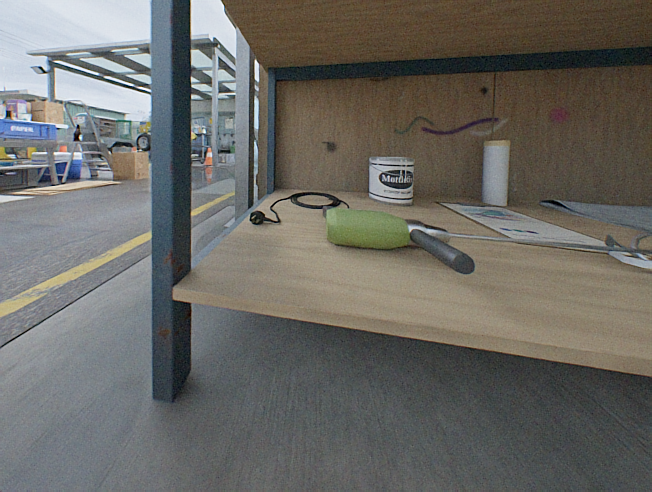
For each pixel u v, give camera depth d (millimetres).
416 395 266
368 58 741
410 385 277
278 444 220
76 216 933
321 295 233
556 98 724
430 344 337
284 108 896
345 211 357
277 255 320
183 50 260
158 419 238
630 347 176
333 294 235
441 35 588
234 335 347
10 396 258
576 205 586
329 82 860
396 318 202
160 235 249
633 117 689
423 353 322
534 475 201
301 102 883
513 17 506
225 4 476
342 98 852
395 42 630
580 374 294
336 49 679
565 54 664
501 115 755
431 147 799
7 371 287
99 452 212
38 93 6138
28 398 256
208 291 237
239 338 342
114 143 6368
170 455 211
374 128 833
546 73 728
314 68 805
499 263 307
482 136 767
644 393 272
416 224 334
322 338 345
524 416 246
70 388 268
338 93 855
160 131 245
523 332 189
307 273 274
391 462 208
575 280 268
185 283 250
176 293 241
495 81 756
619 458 213
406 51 685
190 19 273
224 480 195
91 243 673
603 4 458
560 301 229
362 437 226
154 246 251
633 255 316
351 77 799
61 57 4308
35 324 380
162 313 251
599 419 245
